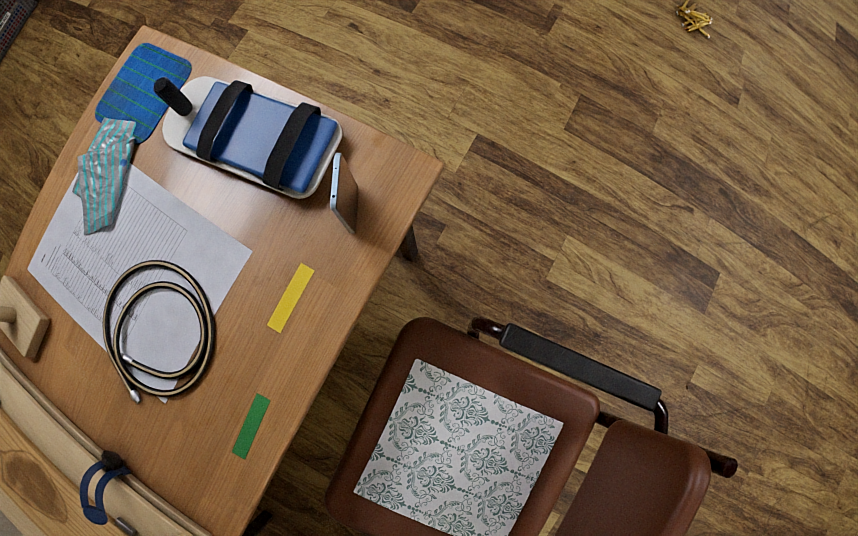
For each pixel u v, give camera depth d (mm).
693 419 1452
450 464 998
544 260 1532
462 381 1024
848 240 1530
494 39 1643
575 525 817
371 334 1505
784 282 1511
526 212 1553
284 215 799
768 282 1512
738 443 1435
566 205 1556
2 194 1594
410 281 1526
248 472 740
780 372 1466
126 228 800
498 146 1585
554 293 1517
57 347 770
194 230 797
